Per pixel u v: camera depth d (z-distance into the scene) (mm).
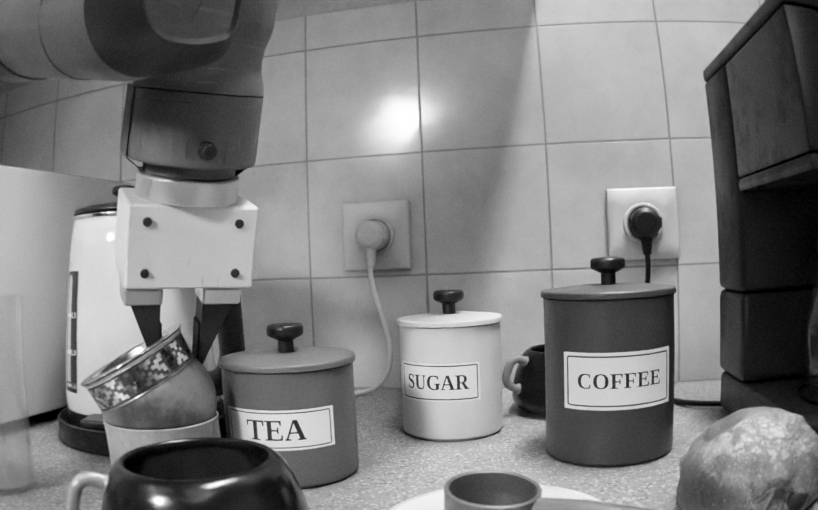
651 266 757
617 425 462
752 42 438
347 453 474
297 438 448
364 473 486
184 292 574
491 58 798
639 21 758
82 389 529
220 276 428
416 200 818
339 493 442
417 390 578
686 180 748
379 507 413
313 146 847
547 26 783
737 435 331
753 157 472
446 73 810
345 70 838
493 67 798
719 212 585
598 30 769
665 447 474
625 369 461
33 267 605
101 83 926
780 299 514
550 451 503
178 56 320
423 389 574
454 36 808
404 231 812
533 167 788
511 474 351
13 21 297
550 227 783
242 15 372
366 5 841
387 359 826
